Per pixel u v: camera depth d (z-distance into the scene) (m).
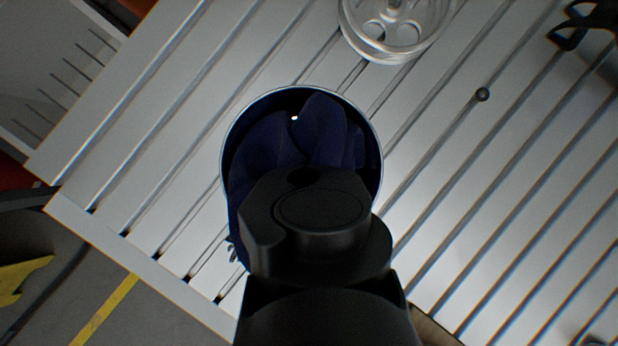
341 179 0.125
